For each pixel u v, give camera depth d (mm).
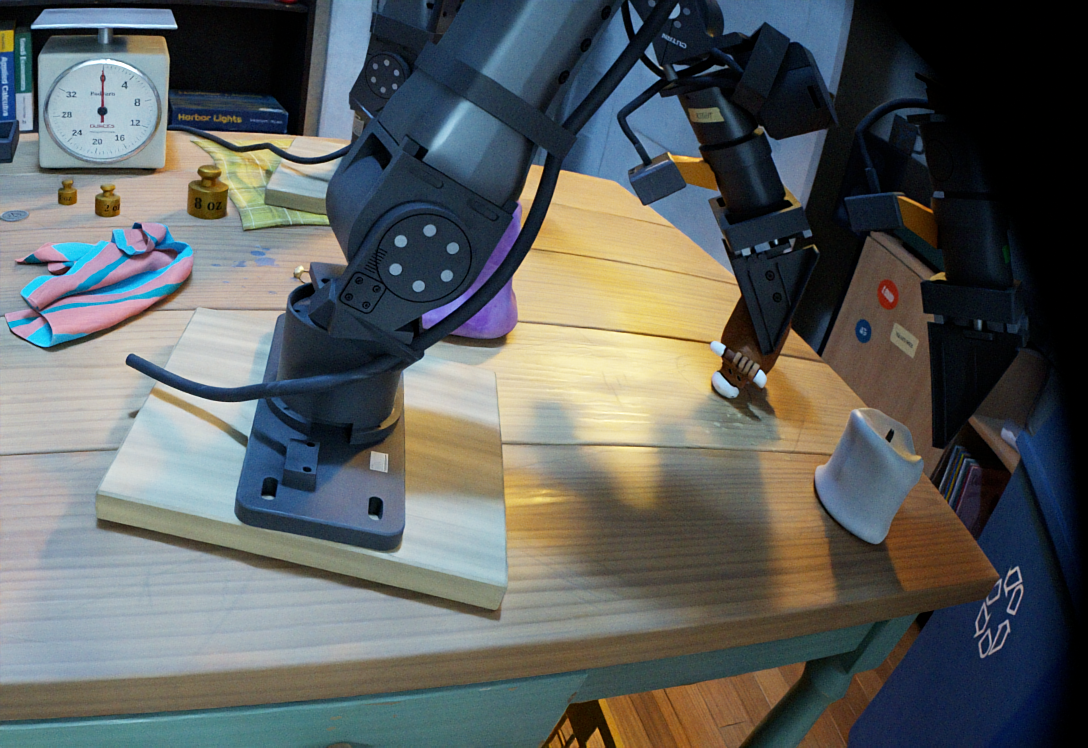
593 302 617
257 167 774
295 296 399
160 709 357
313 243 644
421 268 329
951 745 722
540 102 279
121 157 731
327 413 396
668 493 438
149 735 370
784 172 1378
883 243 1269
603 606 372
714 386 528
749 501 439
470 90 277
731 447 482
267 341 486
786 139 1335
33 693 341
